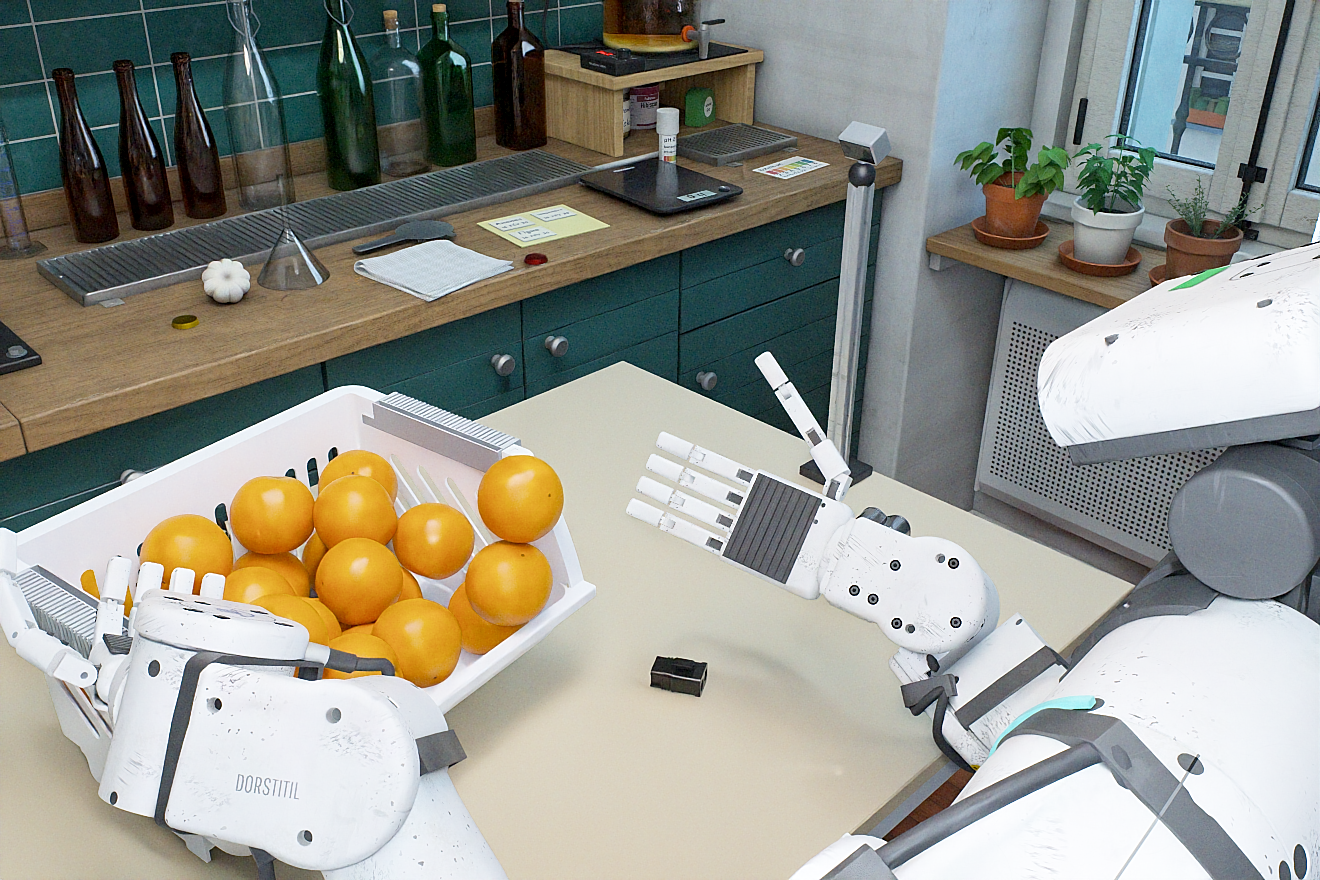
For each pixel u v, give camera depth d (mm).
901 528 1196
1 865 905
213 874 899
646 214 1848
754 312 2037
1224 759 368
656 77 2101
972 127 2136
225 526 1233
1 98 1680
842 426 1369
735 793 974
